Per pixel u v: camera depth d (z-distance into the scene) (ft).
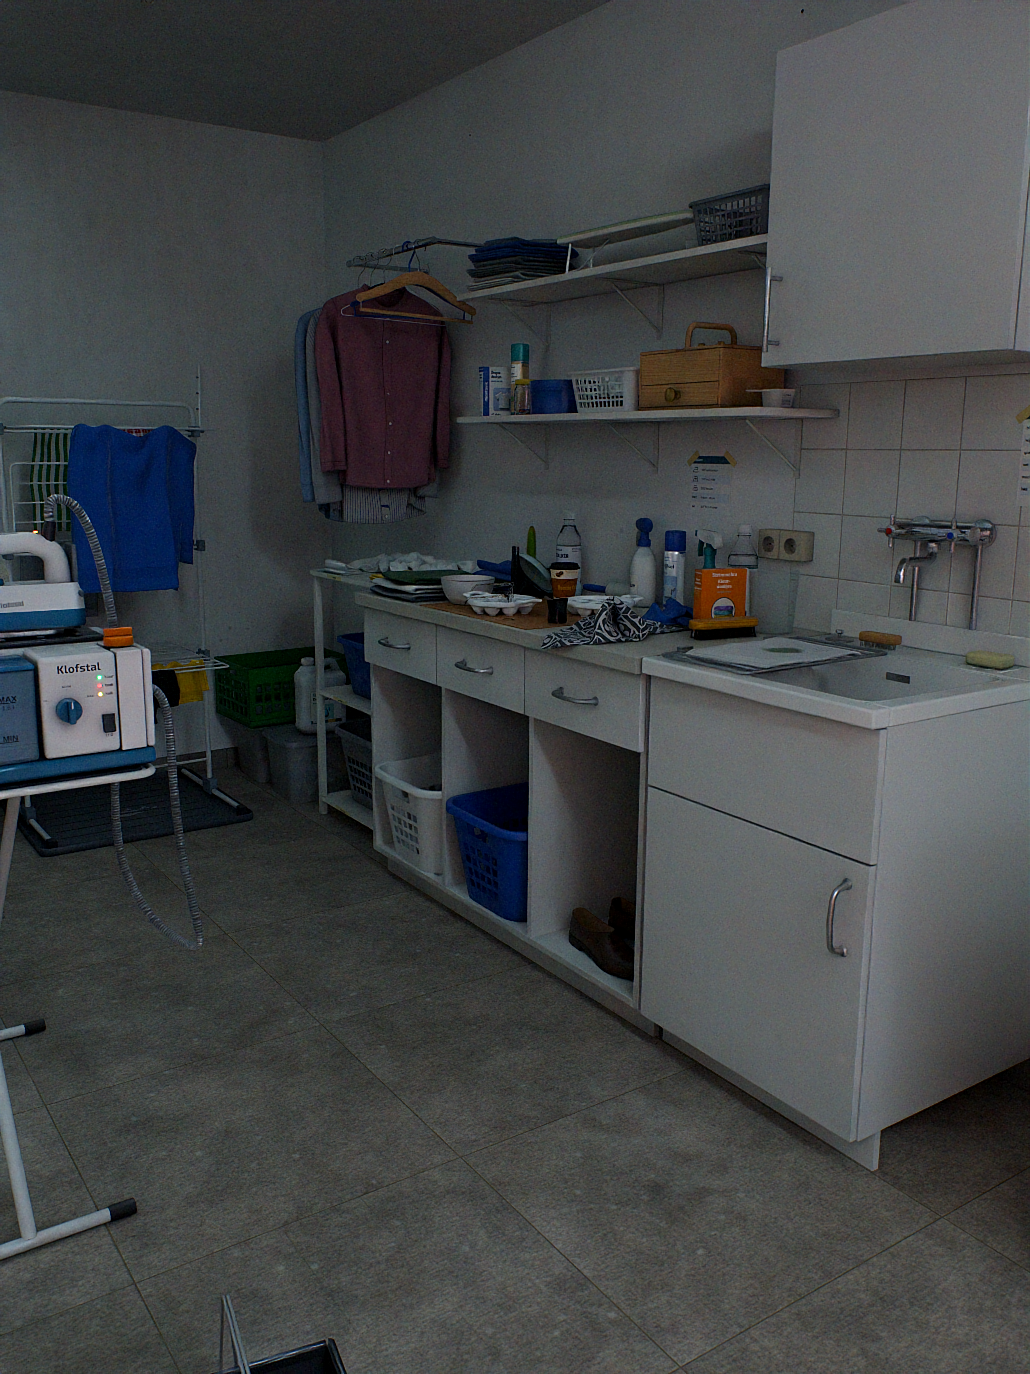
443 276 13.210
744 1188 6.972
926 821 6.842
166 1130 7.525
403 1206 6.787
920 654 8.144
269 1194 6.889
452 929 10.687
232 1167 7.144
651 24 10.018
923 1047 7.226
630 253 10.551
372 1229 6.585
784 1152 7.331
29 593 5.550
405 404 12.708
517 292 10.828
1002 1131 7.572
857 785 6.631
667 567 10.100
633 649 8.272
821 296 7.596
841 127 7.327
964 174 6.661
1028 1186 7.008
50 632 5.580
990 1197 6.903
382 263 14.340
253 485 15.593
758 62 9.084
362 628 15.859
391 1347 5.724
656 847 8.180
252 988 9.500
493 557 12.966
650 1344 5.755
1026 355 6.951
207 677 14.371
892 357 7.213
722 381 8.707
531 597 10.126
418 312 12.607
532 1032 8.815
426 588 10.738
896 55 6.946
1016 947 7.640
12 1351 5.683
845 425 8.760
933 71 6.755
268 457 15.644
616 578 11.209
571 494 11.659
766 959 7.389
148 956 10.082
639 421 10.333
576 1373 5.571
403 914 11.022
